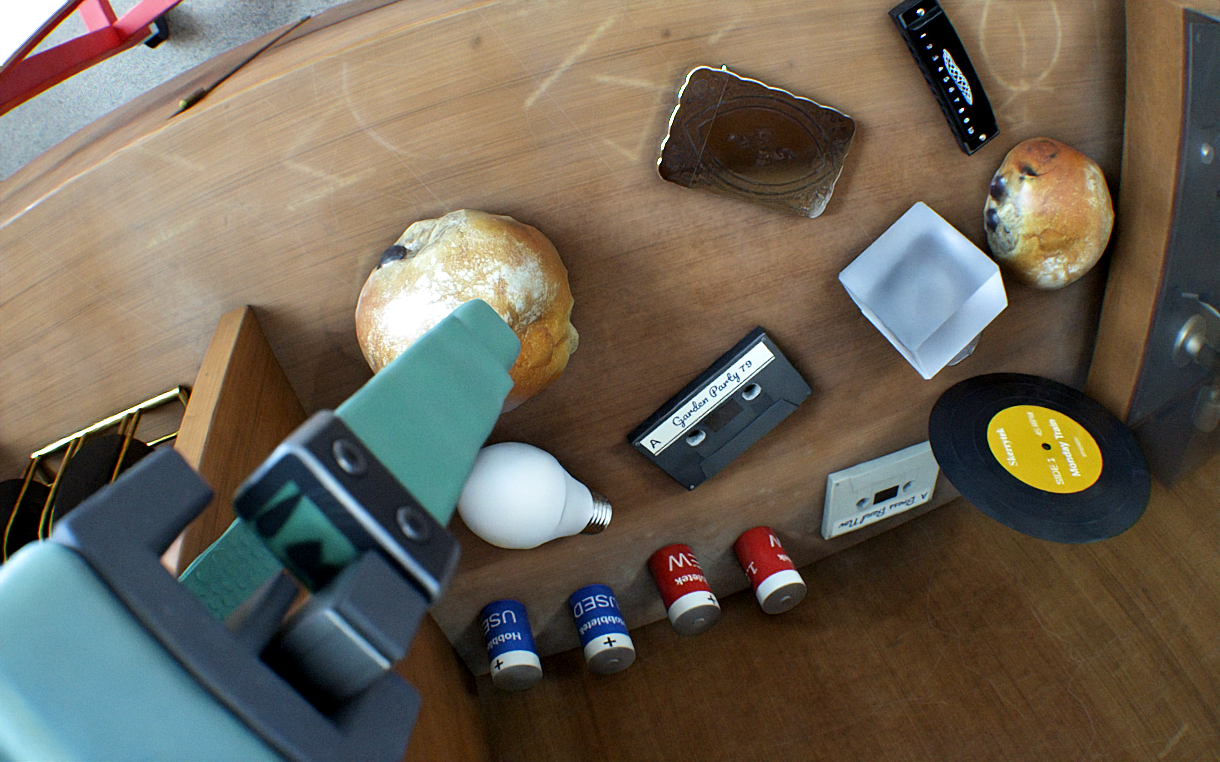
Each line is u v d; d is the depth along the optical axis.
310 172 0.297
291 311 0.332
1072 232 0.359
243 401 0.283
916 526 0.561
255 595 0.064
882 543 0.557
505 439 0.410
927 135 0.367
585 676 0.519
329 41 0.338
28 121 0.766
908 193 0.386
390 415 0.087
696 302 0.391
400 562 0.068
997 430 0.437
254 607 0.060
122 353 0.314
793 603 0.480
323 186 0.303
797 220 0.378
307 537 0.067
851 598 0.524
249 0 0.806
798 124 0.337
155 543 0.053
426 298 0.294
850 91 0.341
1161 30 0.298
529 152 0.321
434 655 0.443
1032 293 0.460
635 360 0.403
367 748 0.058
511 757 0.472
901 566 0.535
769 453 0.473
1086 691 0.398
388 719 0.064
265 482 0.066
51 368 0.303
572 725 0.487
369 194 0.312
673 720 0.475
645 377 0.411
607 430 0.425
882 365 0.456
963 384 0.481
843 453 0.494
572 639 0.535
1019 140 0.383
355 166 0.302
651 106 0.323
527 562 0.472
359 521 0.066
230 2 0.798
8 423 0.309
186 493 0.061
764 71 0.325
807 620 0.518
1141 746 0.344
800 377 0.429
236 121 0.273
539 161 0.325
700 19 0.303
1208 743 0.316
